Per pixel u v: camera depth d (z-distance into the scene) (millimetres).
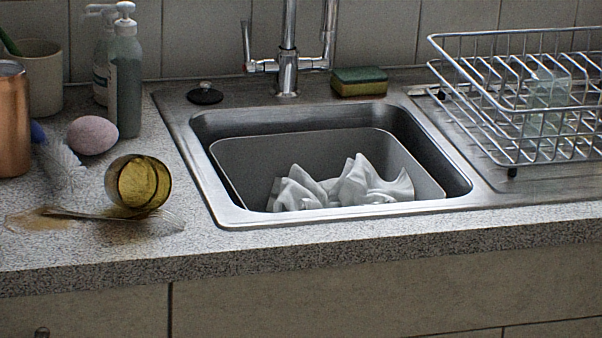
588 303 2075
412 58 2461
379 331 1985
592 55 2563
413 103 2309
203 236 1856
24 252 1788
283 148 2253
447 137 2204
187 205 1934
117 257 1791
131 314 1853
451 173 2115
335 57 2416
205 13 2310
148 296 1848
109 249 1809
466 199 1997
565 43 2539
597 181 2094
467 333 2033
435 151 2172
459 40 2312
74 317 1830
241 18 2236
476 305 2015
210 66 2355
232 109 2244
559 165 2137
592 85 2383
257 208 2277
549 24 2511
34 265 1760
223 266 1833
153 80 2330
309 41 2388
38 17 2230
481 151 2167
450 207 1968
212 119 2238
